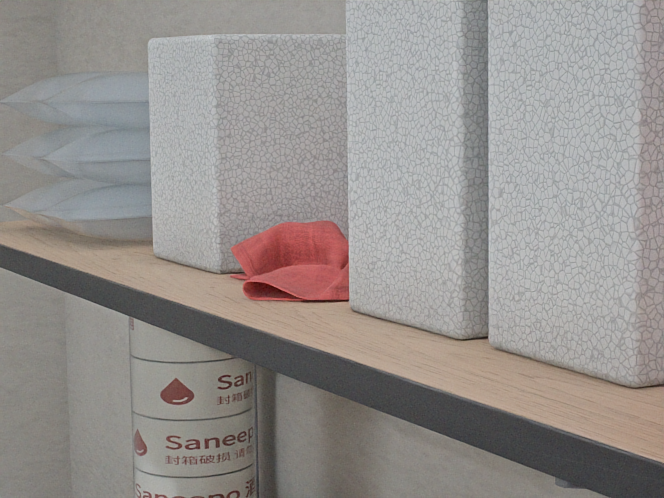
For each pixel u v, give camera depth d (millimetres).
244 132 1031
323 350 757
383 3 813
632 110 638
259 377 1556
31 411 2084
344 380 734
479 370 700
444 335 787
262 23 1492
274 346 799
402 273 815
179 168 1075
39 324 2077
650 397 638
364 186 845
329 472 1435
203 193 1041
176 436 1236
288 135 1048
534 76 700
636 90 636
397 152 811
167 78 1082
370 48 828
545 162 697
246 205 1037
